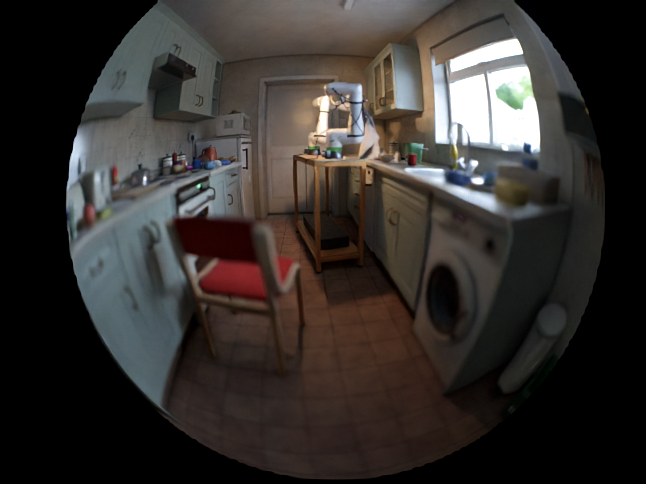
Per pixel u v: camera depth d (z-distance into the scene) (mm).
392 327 1425
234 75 3104
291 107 3627
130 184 1192
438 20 1549
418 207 1323
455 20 1294
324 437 610
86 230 357
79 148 428
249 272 1175
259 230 829
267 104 3550
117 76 518
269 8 1595
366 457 449
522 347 637
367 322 1493
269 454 424
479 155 1485
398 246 1646
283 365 1014
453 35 1448
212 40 2031
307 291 1866
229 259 931
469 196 810
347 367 1102
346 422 714
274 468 289
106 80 400
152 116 1436
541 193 669
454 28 1365
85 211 350
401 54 2128
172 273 1049
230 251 910
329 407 816
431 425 594
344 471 331
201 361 980
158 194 916
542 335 489
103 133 748
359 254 2223
